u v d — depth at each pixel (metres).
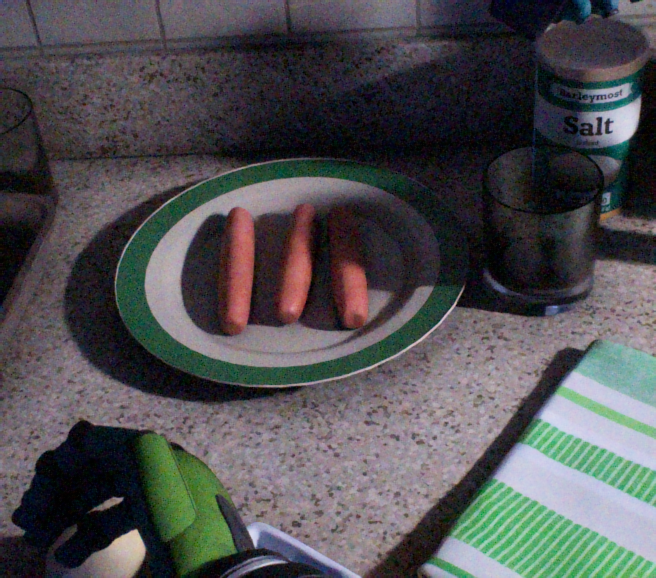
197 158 1.004
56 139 1.004
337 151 0.995
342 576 0.597
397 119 0.975
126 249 0.876
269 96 0.965
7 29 0.949
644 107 0.956
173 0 0.925
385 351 0.767
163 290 0.844
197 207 0.917
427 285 0.821
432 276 0.828
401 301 0.819
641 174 0.932
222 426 0.753
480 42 0.923
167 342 0.793
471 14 0.921
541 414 0.724
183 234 0.894
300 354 0.779
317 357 0.773
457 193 0.932
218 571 0.412
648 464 0.686
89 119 0.989
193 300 0.847
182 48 0.953
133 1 0.927
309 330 0.811
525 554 0.640
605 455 0.694
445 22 0.927
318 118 0.978
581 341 0.787
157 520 0.439
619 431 0.710
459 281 0.815
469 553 0.634
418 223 0.879
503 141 0.985
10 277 0.893
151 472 0.459
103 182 0.987
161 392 0.782
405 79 0.949
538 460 0.695
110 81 0.963
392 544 0.669
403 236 0.877
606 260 0.852
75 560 0.536
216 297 0.848
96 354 0.818
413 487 0.701
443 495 0.694
